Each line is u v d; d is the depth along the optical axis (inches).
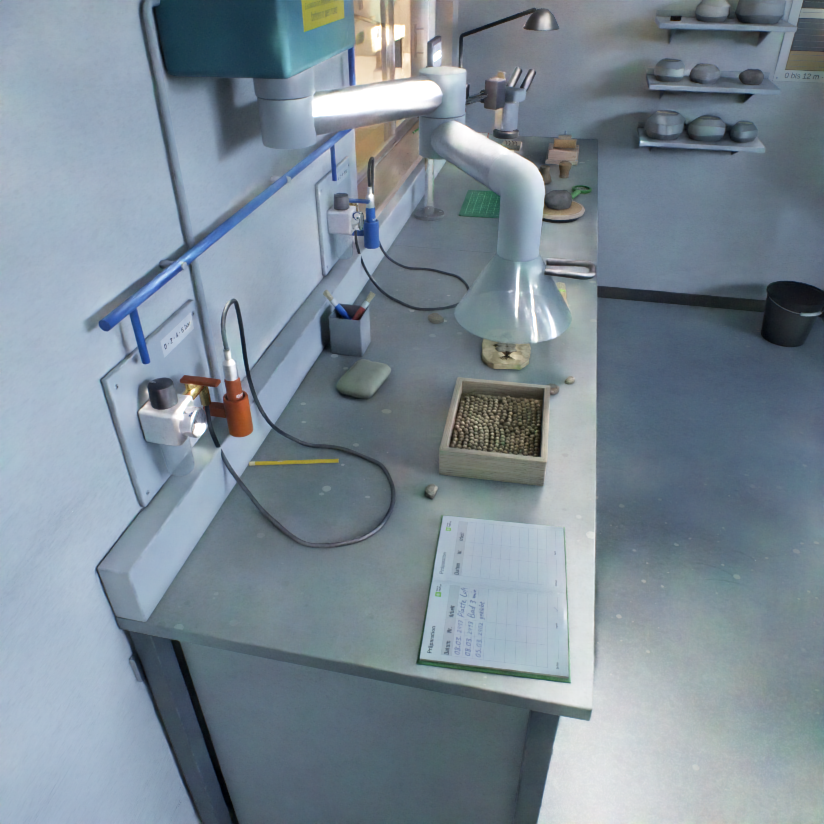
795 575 87.76
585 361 66.00
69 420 35.87
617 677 76.11
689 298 149.29
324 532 47.66
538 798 43.29
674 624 81.82
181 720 47.93
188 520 45.19
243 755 52.48
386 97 49.42
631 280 150.10
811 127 126.36
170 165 42.16
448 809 50.23
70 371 35.50
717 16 113.09
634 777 67.06
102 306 37.41
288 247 62.06
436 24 125.24
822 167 129.63
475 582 43.53
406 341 69.41
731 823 63.42
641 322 143.97
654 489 101.45
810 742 69.68
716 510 97.69
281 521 48.57
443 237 92.44
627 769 67.72
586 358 66.46
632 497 100.08
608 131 134.44
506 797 47.50
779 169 131.48
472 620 41.00
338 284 70.50
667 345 136.05
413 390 62.11
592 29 125.40
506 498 50.34
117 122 36.74
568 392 61.66
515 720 42.14
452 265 84.81
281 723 48.50
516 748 43.83
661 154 134.65
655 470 104.98
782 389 122.94
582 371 64.53
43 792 37.14
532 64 130.79
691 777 66.98
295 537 46.86
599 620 82.42
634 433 112.64
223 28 38.06
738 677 75.91
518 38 128.85
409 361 66.23
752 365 129.70
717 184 135.43
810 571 88.28
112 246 37.63
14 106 29.80
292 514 49.14
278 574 44.59
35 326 32.68
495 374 64.21
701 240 142.11
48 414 34.27
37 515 34.32
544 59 129.87
